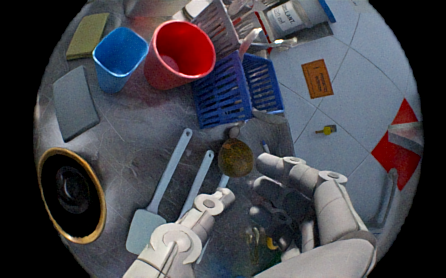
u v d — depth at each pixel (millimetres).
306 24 284
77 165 157
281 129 487
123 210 213
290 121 482
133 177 235
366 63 267
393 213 262
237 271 368
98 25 167
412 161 204
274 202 108
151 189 254
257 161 106
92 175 127
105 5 172
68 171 147
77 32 134
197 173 317
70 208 135
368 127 317
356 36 255
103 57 162
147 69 226
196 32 235
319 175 71
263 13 304
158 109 276
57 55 116
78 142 173
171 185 281
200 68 262
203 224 75
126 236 206
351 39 270
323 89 378
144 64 243
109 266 159
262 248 450
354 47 274
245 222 404
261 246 447
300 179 81
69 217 122
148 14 242
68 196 139
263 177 117
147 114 261
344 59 309
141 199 239
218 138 366
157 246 51
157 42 223
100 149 200
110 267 160
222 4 217
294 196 95
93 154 191
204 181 331
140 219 218
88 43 162
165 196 270
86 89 172
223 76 261
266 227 104
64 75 137
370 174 335
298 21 283
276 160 99
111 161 212
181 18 313
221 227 348
